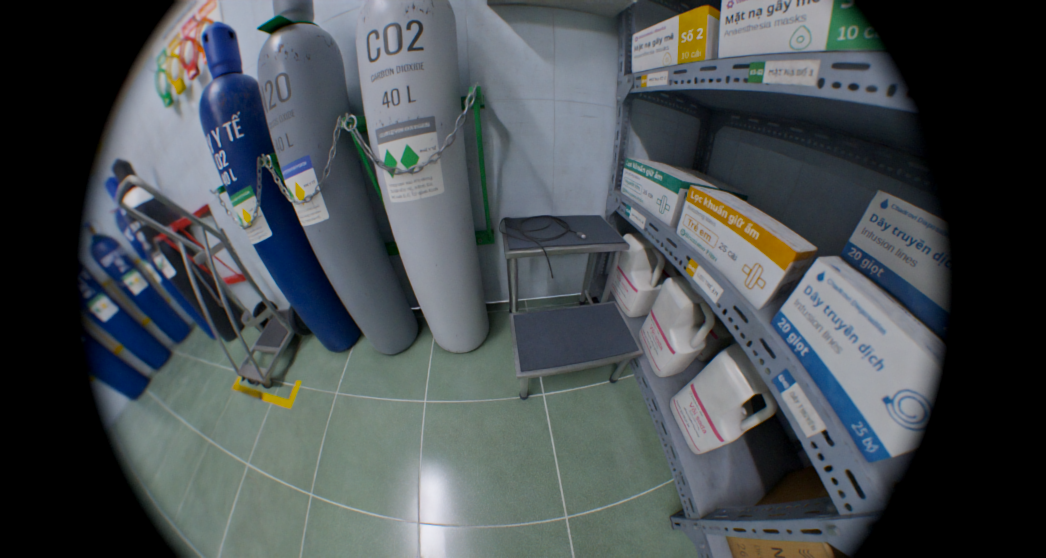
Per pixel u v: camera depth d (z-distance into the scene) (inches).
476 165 25.27
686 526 9.01
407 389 26.43
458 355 31.24
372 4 6.26
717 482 10.13
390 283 26.20
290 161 11.86
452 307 25.09
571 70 18.33
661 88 12.45
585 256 35.70
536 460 19.54
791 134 9.21
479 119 16.15
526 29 14.85
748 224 9.02
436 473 17.96
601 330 23.91
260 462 12.24
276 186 15.15
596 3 11.06
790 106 6.39
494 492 16.64
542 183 27.60
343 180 16.35
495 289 38.10
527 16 13.74
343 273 20.33
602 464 18.29
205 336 26.24
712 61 6.77
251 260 26.24
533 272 36.66
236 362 23.52
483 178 21.65
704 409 12.93
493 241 30.56
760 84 4.71
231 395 17.87
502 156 24.89
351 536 9.90
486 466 19.05
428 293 23.45
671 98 18.50
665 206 17.56
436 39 9.84
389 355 30.69
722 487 9.54
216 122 6.42
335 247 18.42
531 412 24.36
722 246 11.54
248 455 12.07
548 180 27.40
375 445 19.51
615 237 23.84
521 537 12.56
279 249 17.60
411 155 14.53
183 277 15.23
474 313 27.84
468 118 21.41
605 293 28.23
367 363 29.15
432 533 12.33
